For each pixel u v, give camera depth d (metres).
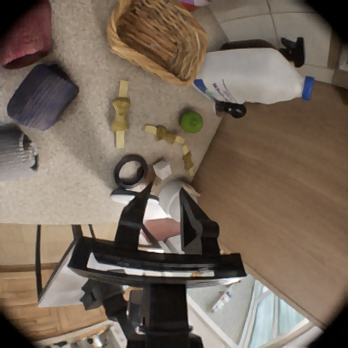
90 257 0.076
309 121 0.239
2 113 0.103
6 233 0.711
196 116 0.278
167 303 0.071
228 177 0.386
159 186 0.382
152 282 0.077
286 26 0.145
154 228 2.144
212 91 0.269
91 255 0.078
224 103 0.376
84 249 0.077
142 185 0.339
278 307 1.294
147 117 0.263
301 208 0.239
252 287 2.601
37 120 0.114
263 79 0.158
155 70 0.166
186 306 0.072
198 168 0.464
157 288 0.078
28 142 0.127
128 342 0.052
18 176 0.124
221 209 0.386
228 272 0.104
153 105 0.257
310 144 0.238
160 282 0.077
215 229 0.117
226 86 0.221
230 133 0.397
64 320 0.661
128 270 0.531
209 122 0.390
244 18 0.184
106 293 0.380
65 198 0.224
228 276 0.086
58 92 0.116
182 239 0.146
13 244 0.778
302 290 0.187
